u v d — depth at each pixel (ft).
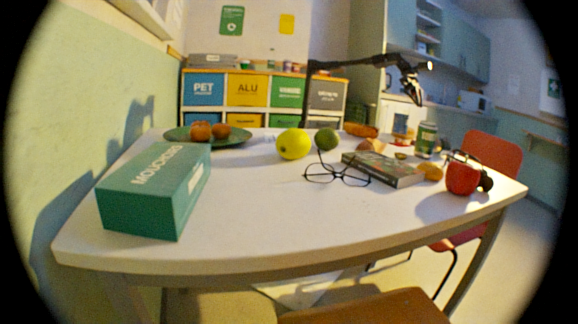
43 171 0.717
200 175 1.258
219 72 5.833
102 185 0.800
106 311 1.102
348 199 1.374
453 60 7.990
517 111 7.685
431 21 7.377
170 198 0.813
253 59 7.045
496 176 1.983
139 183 0.871
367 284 3.765
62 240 0.676
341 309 1.657
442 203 1.362
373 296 1.859
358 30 7.065
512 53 7.389
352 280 3.874
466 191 1.412
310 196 1.380
